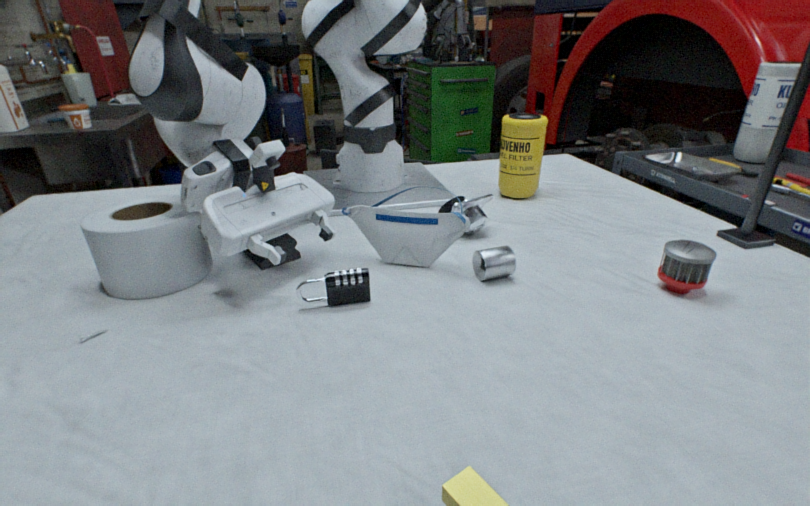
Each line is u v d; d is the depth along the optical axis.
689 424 0.413
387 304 0.607
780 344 0.515
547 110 2.827
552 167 1.201
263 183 0.615
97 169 1.944
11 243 0.814
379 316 0.581
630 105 3.183
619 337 0.532
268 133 5.296
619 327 0.550
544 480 0.365
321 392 0.459
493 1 3.796
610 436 0.403
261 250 0.585
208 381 0.477
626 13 2.055
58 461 0.390
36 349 0.532
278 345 0.531
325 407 0.441
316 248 0.771
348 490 0.360
